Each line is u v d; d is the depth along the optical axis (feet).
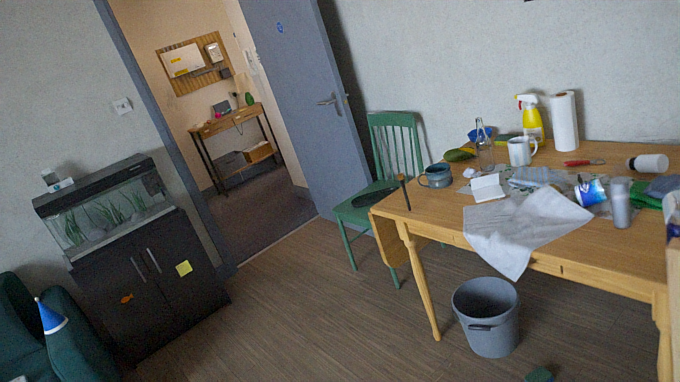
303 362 7.195
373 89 8.758
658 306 3.594
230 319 8.916
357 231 10.666
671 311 2.924
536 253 4.113
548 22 5.571
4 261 7.778
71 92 8.051
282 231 11.922
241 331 8.446
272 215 13.147
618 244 3.858
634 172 4.821
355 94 9.271
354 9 8.078
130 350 8.206
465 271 8.064
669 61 4.792
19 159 7.710
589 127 5.826
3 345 6.823
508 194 5.205
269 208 13.712
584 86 5.617
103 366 6.496
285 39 9.002
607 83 5.389
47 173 7.671
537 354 5.991
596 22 5.154
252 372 7.338
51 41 7.757
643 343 5.653
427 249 9.076
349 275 9.070
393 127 8.433
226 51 15.966
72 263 7.463
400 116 8.104
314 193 11.528
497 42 6.239
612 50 5.169
